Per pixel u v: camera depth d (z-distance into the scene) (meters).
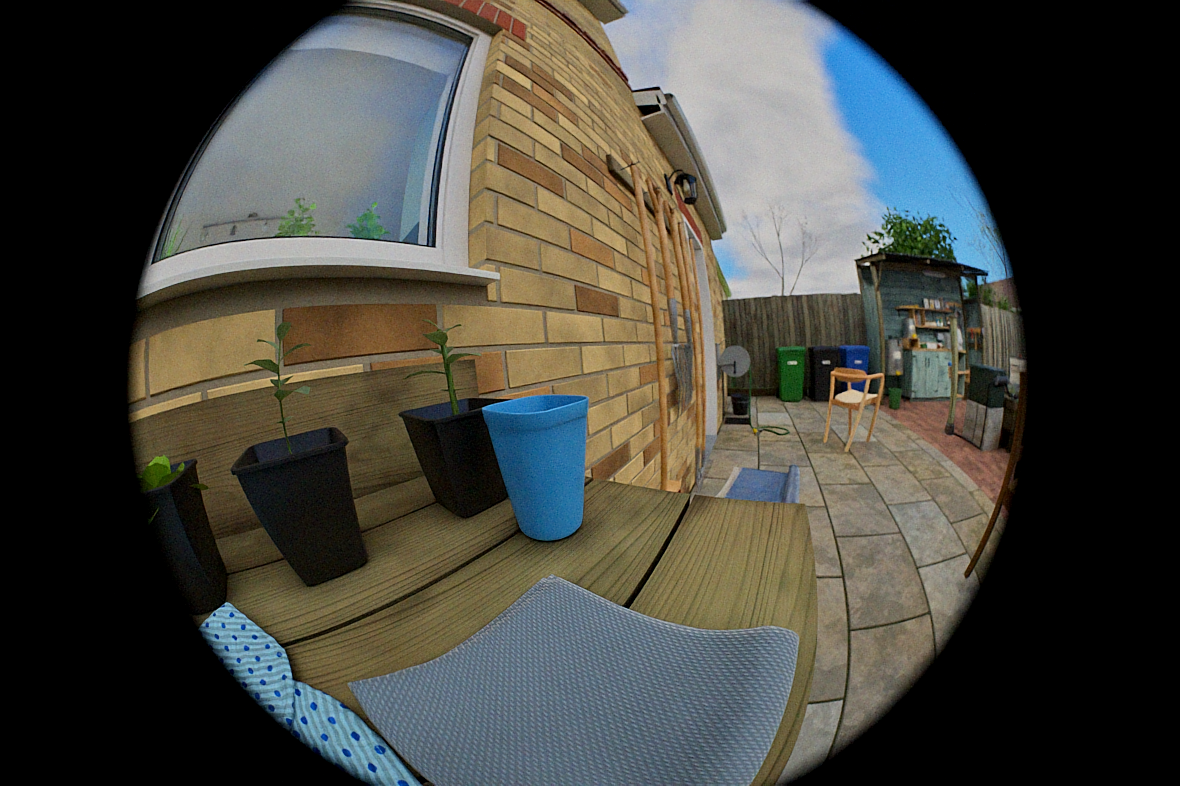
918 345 1.950
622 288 0.818
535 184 0.499
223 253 0.096
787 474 1.548
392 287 0.290
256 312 0.144
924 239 1.603
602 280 0.718
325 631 0.062
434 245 0.394
